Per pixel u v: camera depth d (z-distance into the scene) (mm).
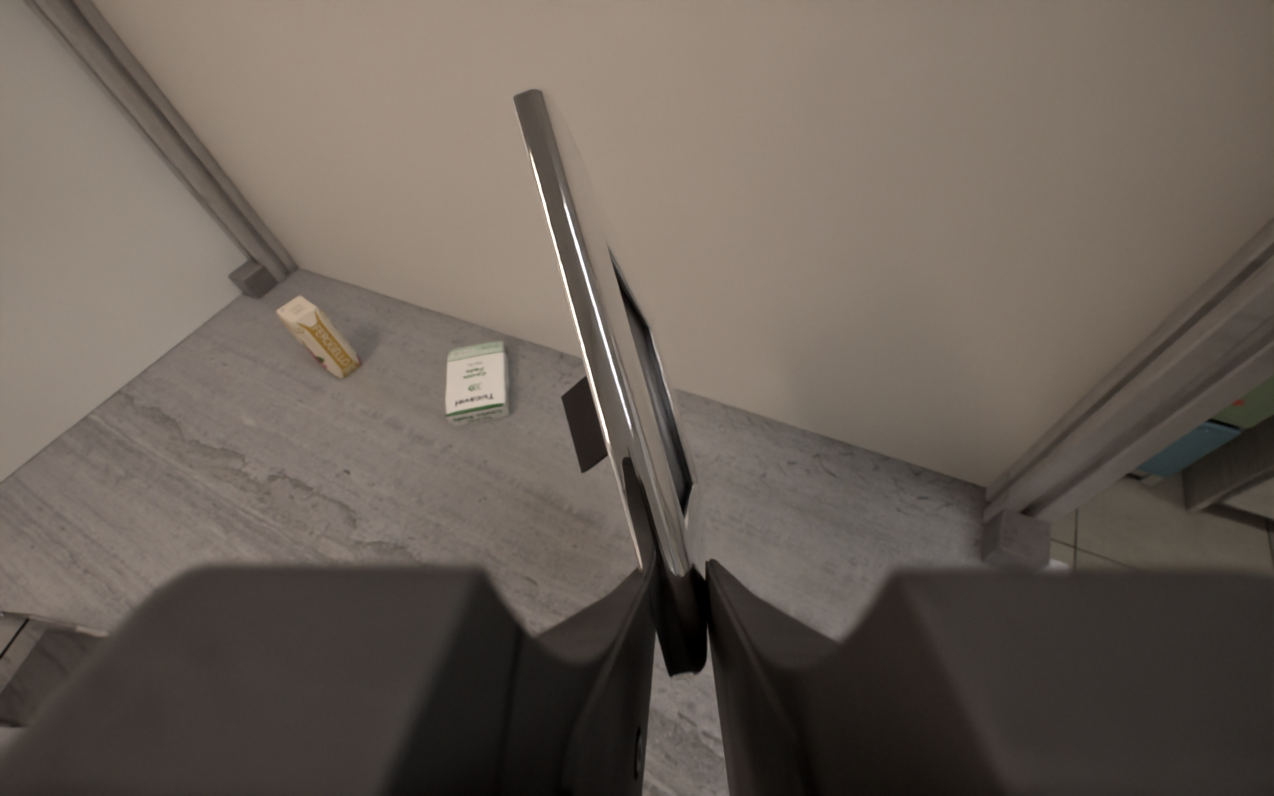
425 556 499
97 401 662
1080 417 363
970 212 306
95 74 560
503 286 589
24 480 604
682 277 452
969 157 284
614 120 364
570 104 370
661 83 329
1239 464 1183
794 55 284
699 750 386
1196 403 294
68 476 601
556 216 115
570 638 71
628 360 117
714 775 376
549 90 369
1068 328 333
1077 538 1277
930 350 394
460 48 375
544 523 508
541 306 586
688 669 108
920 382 423
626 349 118
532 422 583
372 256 672
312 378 658
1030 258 311
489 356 616
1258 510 1175
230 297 765
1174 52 221
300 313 576
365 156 520
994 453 447
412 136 468
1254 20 204
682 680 414
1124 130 247
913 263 347
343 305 739
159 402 659
